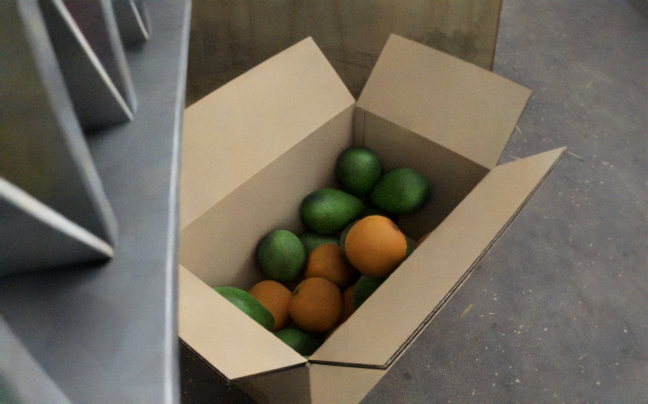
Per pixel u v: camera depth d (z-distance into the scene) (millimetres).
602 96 1104
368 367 432
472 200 596
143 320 171
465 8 815
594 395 682
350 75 912
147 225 196
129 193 207
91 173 168
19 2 113
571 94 1106
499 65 1181
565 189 920
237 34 827
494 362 729
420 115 700
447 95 680
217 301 546
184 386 742
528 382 705
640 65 1207
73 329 171
